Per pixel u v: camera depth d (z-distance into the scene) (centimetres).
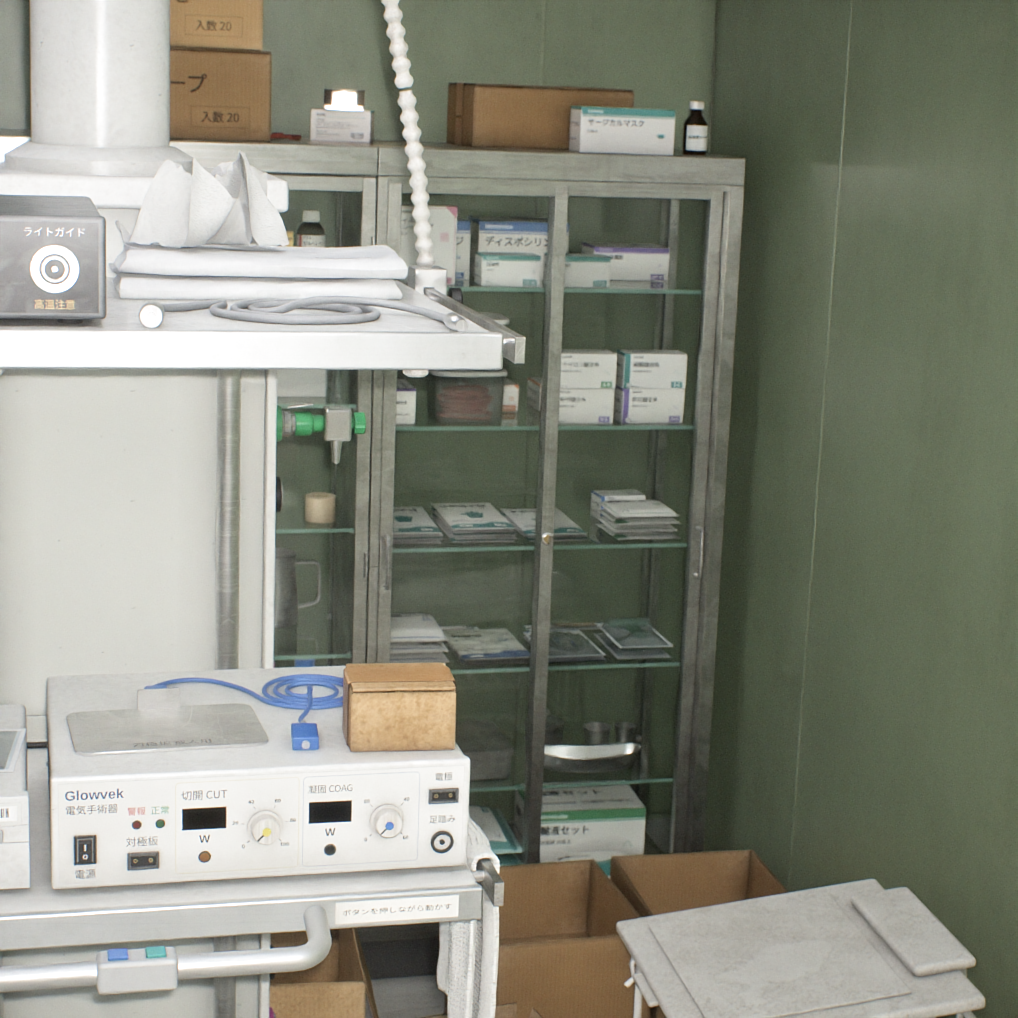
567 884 390.1
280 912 185.6
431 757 192.4
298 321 182.3
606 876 383.2
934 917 309.5
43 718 232.4
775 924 314.9
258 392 230.4
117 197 218.4
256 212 210.4
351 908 187.3
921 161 331.6
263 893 187.7
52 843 183.8
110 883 185.9
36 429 225.1
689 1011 290.7
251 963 178.8
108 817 184.4
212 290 199.1
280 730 198.7
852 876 363.5
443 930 212.4
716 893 399.0
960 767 320.8
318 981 363.0
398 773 190.5
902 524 340.8
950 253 321.7
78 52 218.5
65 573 229.4
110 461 227.9
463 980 203.8
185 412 228.8
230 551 229.8
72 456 226.7
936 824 329.6
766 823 405.5
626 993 358.7
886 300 345.8
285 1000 313.9
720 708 431.4
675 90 428.6
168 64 226.3
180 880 187.6
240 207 207.2
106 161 218.3
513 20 416.9
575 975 355.0
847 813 365.4
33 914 180.1
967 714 318.2
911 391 336.6
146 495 229.7
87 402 225.8
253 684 213.4
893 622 344.9
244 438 231.1
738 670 420.2
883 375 347.5
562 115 394.9
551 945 352.4
